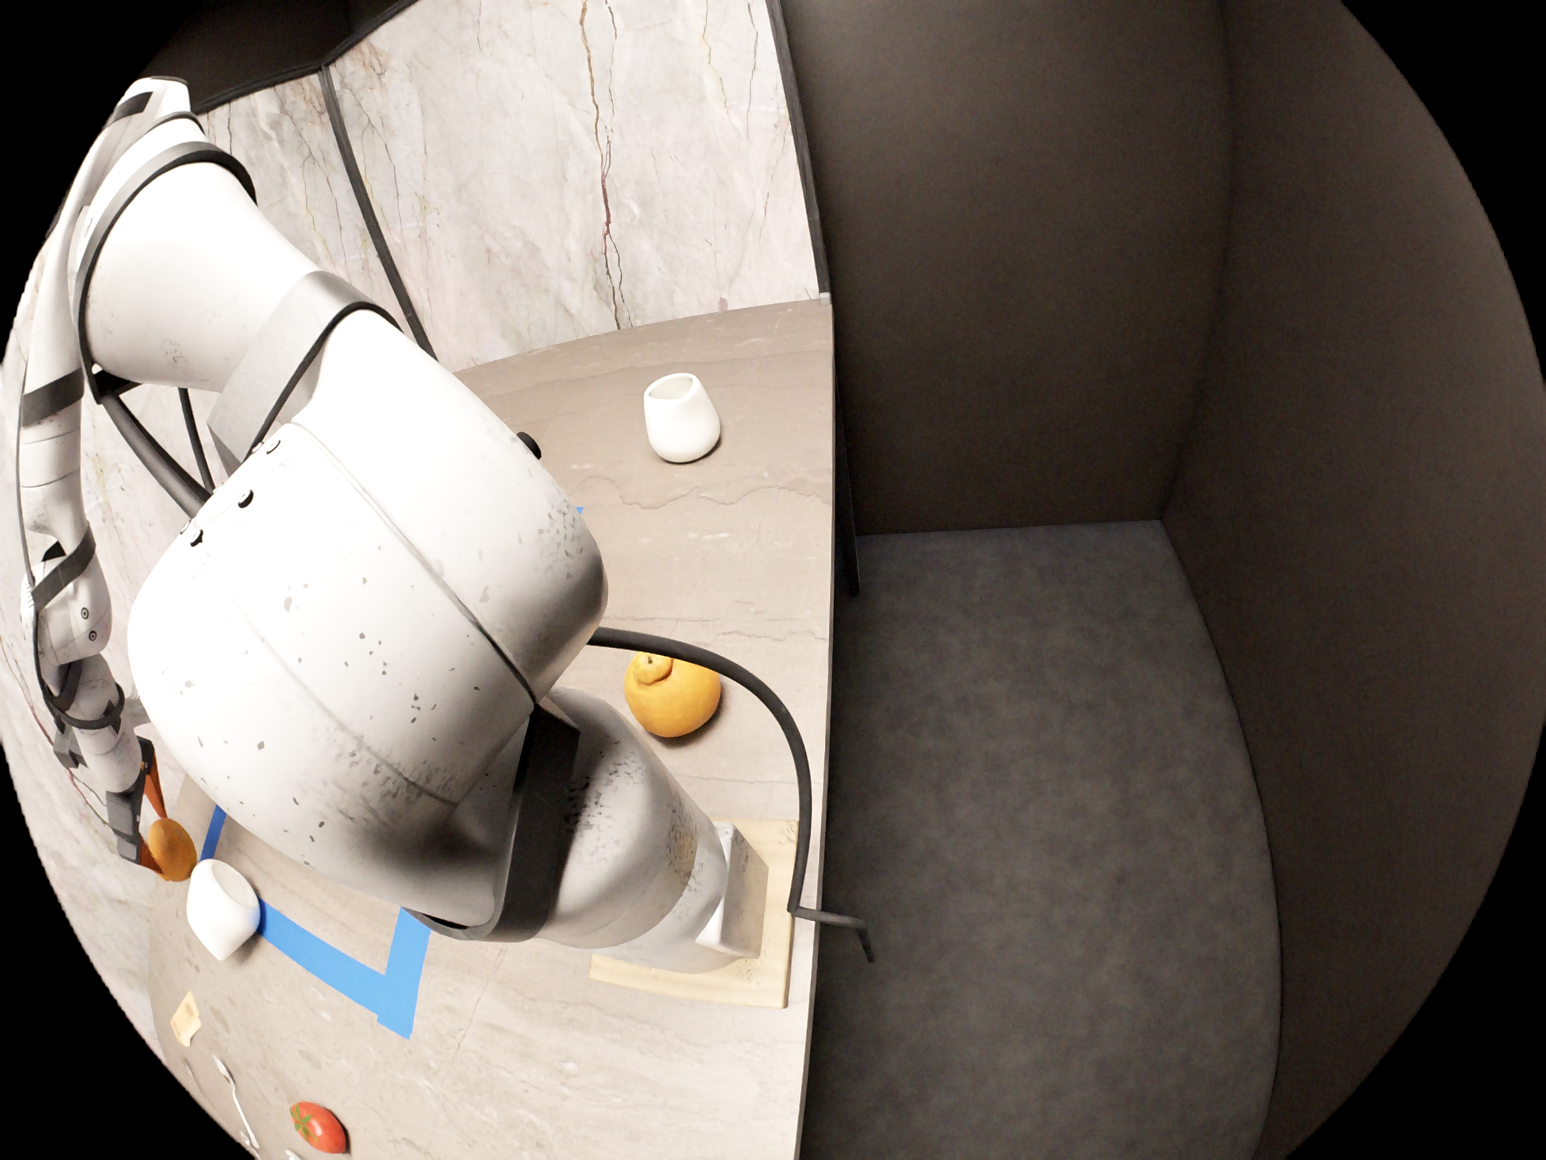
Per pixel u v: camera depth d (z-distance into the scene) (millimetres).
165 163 61
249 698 60
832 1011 792
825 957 870
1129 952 726
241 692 59
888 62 728
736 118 719
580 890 134
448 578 87
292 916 312
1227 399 974
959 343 1137
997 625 1311
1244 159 636
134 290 69
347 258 778
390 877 79
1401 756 405
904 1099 639
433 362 100
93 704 159
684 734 397
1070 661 1198
